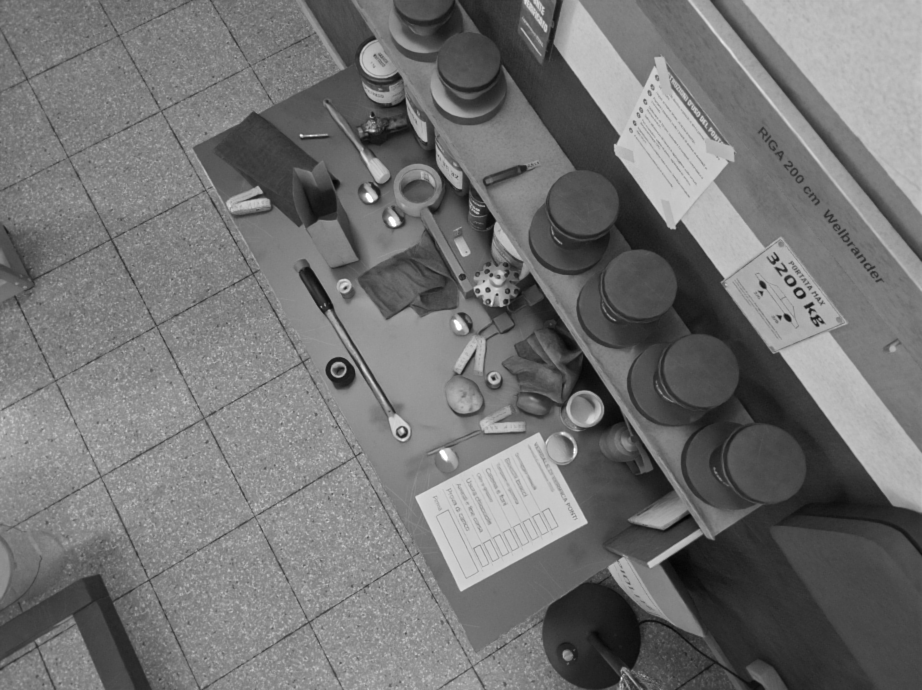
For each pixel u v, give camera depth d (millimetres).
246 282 2307
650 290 886
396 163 1445
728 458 836
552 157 1083
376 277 1376
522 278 1374
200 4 2564
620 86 830
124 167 2407
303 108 1476
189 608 2064
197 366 2239
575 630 2015
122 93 2476
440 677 2017
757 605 1438
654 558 970
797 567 938
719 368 861
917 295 543
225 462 2165
